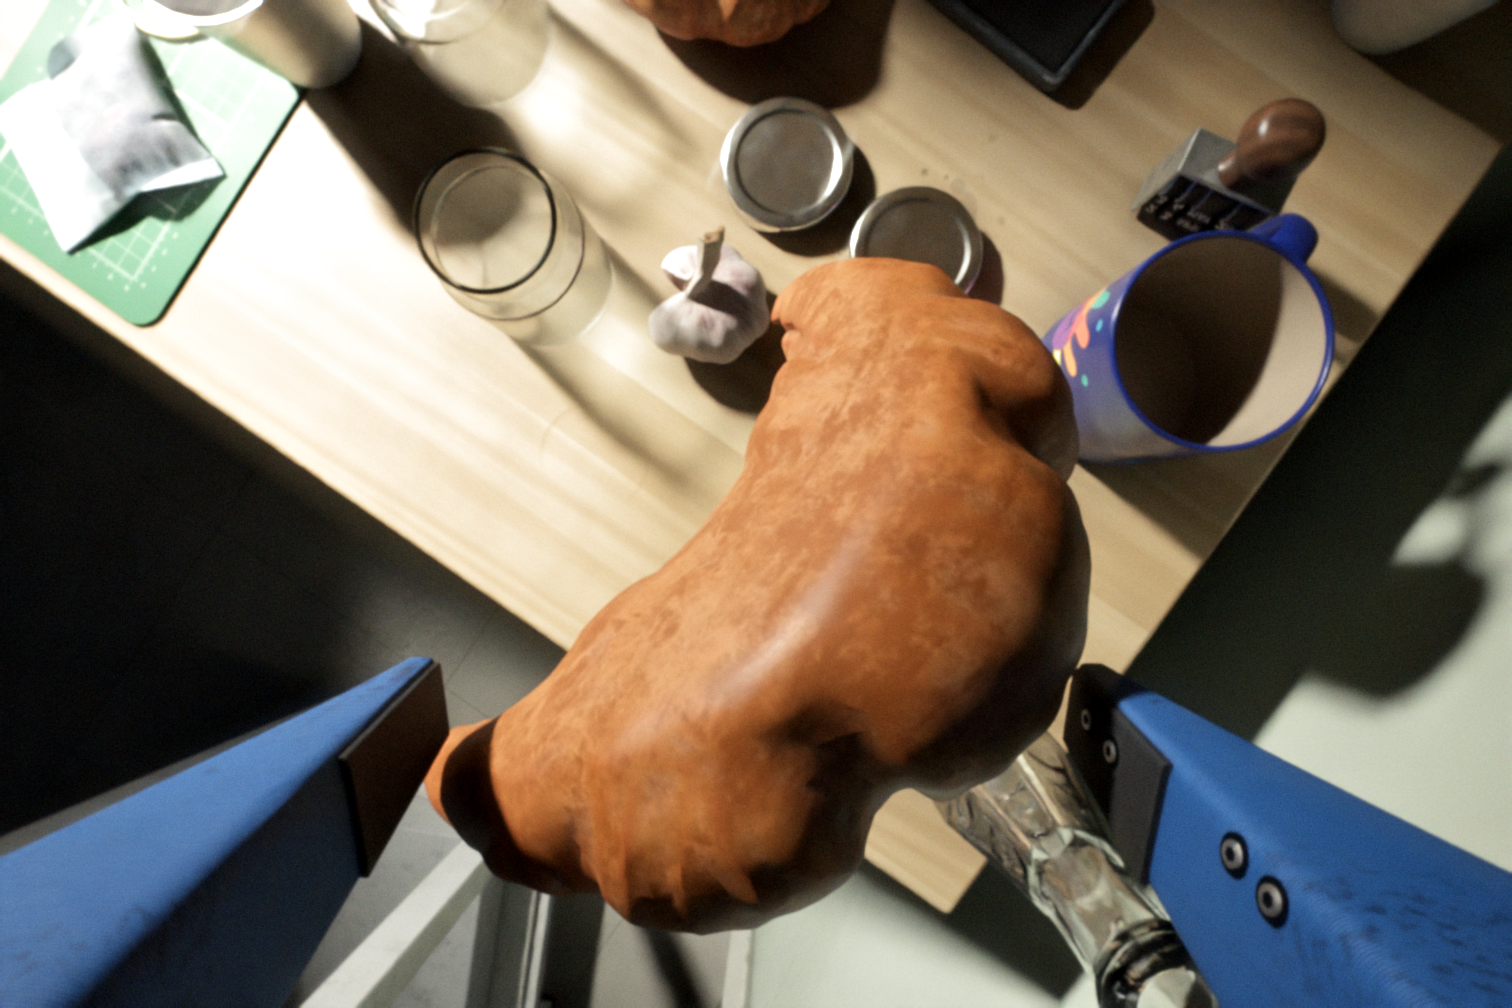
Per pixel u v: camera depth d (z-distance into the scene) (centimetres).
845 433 11.6
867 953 75.6
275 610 129.1
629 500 40.1
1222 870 8.4
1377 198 38.4
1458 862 7.6
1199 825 8.9
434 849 103.7
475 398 40.2
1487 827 32.0
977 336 12.0
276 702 129.6
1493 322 50.9
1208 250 30.5
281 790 8.6
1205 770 9.2
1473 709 35.7
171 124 38.7
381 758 10.3
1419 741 37.1
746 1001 96.0
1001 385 11.6
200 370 40.6
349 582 128.6
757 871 9.8
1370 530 49.1
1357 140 38.3
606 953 129.2
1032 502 10.4
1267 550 57.7
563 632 40.5
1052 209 38.9
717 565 11.4
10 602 130.6
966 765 10.0
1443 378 51.9
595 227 39.7
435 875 77.2
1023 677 10.0
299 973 8.7
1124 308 38.2
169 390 128.5
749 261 39.5
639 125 39.5
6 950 6.3
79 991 6.0
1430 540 44.2
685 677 10.3
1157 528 39.3
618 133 39.5
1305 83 38.3
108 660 130.4
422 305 40.1
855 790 10.3
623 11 39.3
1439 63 38.1
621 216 39.6
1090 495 39.3
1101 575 39.4
